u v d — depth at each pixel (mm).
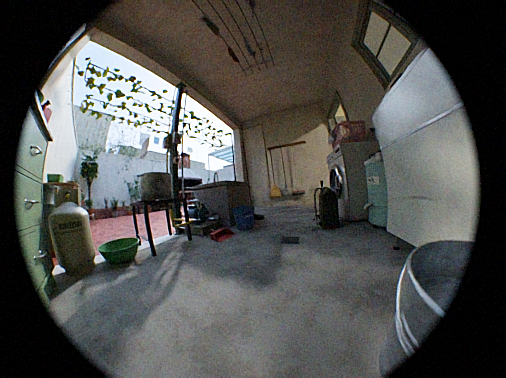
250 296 374
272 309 297
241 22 636
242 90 1986
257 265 597
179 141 1311
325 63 1169
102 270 350
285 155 2762
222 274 534
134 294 291
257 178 3074
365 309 166
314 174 2496
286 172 2765
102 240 782
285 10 434
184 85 1357
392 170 356
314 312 242
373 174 650
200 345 159
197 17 475
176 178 1310
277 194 2772
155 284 399
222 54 1123
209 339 184
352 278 324
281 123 2766
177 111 1312
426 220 150
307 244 747
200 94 1661
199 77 1492
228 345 169
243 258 689
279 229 1166
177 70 1137
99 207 2428
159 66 875
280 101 2377
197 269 576
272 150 2892
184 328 208
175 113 1291
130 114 1425
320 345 125
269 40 916
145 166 4371
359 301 207
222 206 1461
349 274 353
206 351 142
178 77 1182
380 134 392
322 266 475
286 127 2719
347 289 282
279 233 1055
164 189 907
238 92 2033
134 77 836
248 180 3090
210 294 388
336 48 744
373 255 393
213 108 2105
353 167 928
